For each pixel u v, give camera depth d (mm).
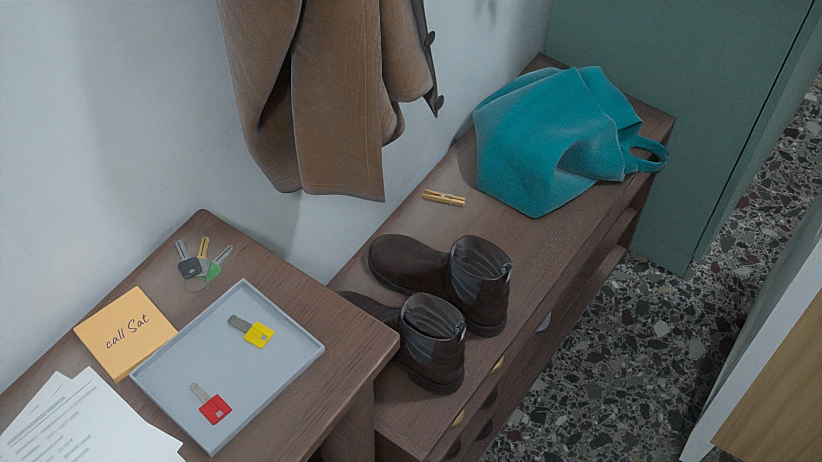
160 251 972
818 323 1189
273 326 916
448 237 1473
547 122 1481
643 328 1892
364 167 910
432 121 1491
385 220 1493
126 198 914
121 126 854
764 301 1631
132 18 795
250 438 850
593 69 1511
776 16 1391
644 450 1737
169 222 999
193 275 947
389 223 1489
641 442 1746
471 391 1316
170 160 944
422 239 1471
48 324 910
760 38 1434
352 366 894
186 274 947
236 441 848
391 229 1482
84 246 896
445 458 1523
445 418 1291
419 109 1422
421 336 1191
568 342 1871
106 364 883
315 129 894
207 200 1041
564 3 1631
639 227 1935
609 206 1512
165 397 871
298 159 935
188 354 897
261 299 934
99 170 858
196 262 956
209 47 905
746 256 1999
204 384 879
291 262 1309
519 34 1631
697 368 1839
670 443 1746
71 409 865
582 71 1515
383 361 904
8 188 772
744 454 1519
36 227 825
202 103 942
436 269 1334
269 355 897
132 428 854
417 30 888
